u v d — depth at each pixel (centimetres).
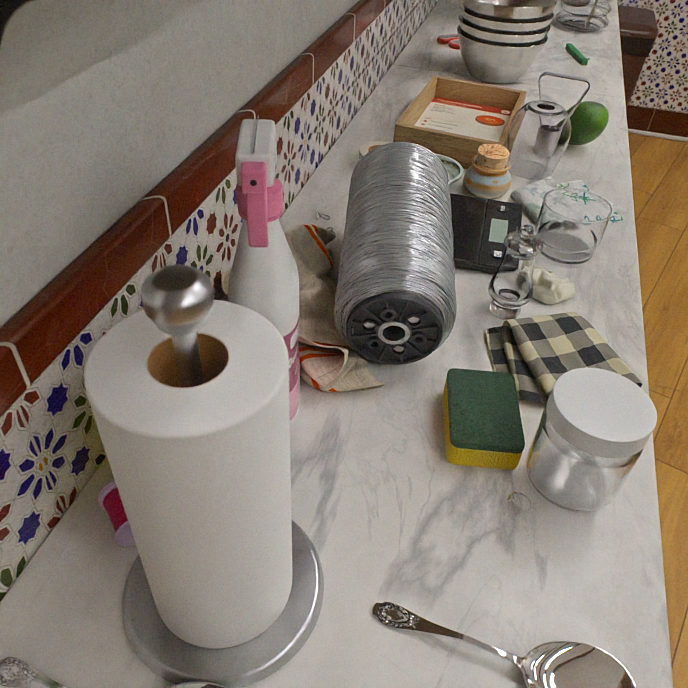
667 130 329.6
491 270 78.6
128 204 52.6
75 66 42.7
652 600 48.5
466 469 56.9
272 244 48.4
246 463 31.3
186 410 29.4
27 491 47.1
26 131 39.8
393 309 59.2
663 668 44.8
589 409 49.2
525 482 56.1
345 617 46.6
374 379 61.3
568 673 44.0
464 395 59.2
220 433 28.9
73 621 45.5
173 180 56.8
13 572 47.7
